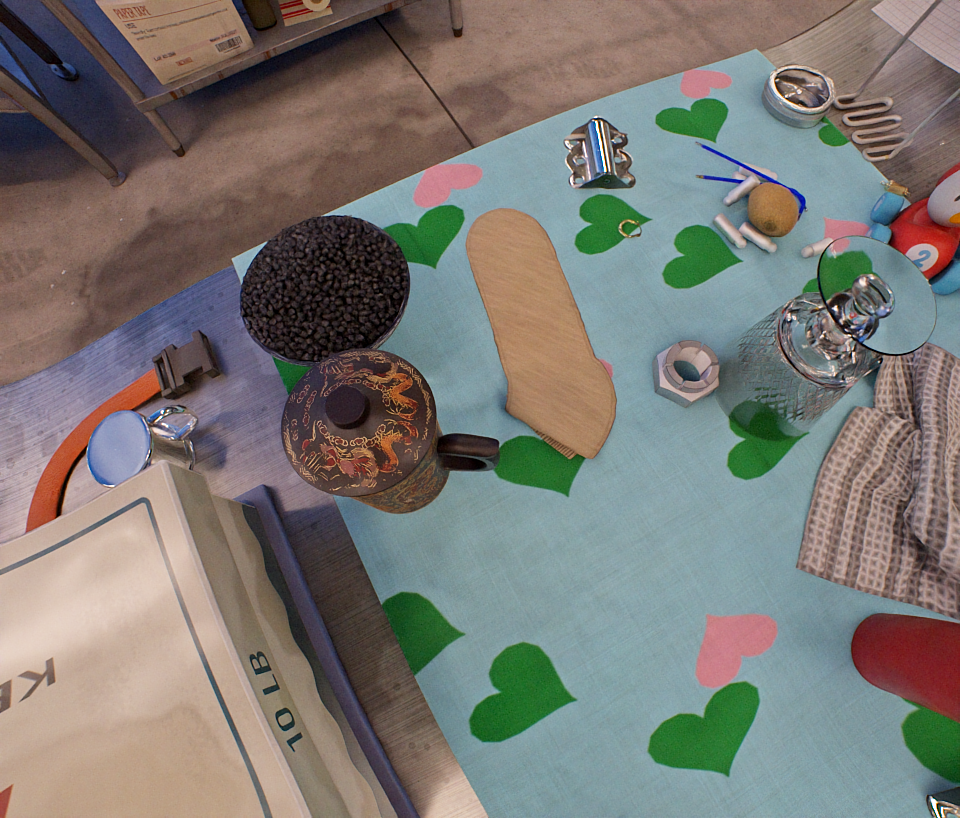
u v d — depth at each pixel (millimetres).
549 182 492
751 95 528
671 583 382
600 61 1730
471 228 476
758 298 451
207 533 277
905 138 505
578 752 348
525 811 336
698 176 454
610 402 422
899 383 420
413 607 381
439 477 370
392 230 480
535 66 1724
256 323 380
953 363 413
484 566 388
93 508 262
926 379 404
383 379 290
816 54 550
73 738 229
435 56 1752
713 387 409
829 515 390
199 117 1708
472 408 426
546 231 476
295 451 287
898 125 509
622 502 400
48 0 1258
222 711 231
